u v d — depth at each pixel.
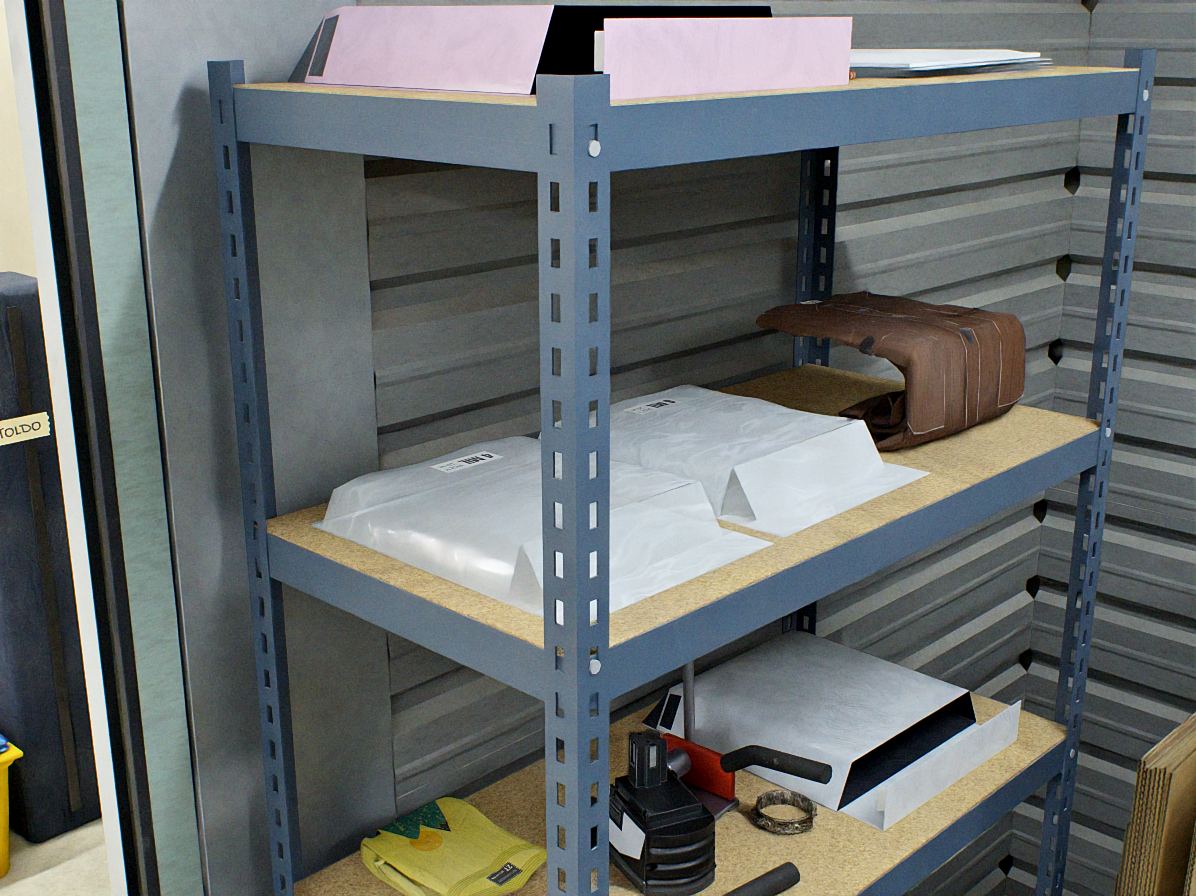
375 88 1.164
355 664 1.516
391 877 1.471
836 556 1.291
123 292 1.240
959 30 2.114
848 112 1.161
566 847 1.112
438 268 1.485
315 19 1.316
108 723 1.367
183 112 1.240
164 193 1.243
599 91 0.948
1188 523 2.476
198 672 1.373
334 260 1.388
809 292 1.930
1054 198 2.448
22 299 2.865
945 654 2.502
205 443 1.326
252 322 1.304
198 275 1.284
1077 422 1.673
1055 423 1.669
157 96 1.220
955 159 2.182
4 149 3.017
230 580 1.378
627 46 1.012
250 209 1.277
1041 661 2.761
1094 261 2.506
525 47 1.059
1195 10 2.289
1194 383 2.427
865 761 1.713
